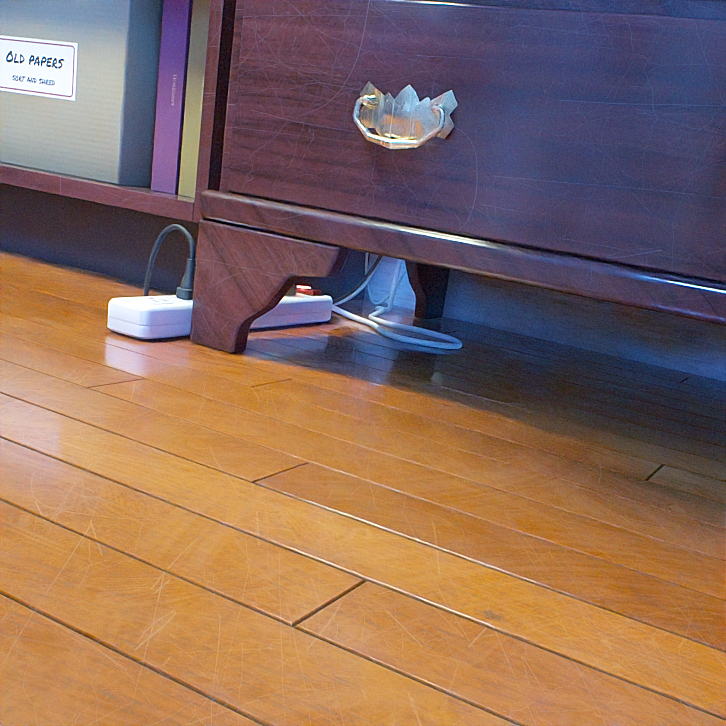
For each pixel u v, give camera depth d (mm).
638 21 591
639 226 614
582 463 632
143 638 315
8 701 268
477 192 666
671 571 458
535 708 311
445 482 541
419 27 665
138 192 1004
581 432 723
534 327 1217
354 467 541
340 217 720
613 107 609
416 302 1212
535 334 1218
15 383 600
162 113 1061
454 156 670
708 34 573
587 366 1052
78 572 355
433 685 316
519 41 631
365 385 764
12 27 1126
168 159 1068
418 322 1182
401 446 601
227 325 794
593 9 611
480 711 304
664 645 375
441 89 666
